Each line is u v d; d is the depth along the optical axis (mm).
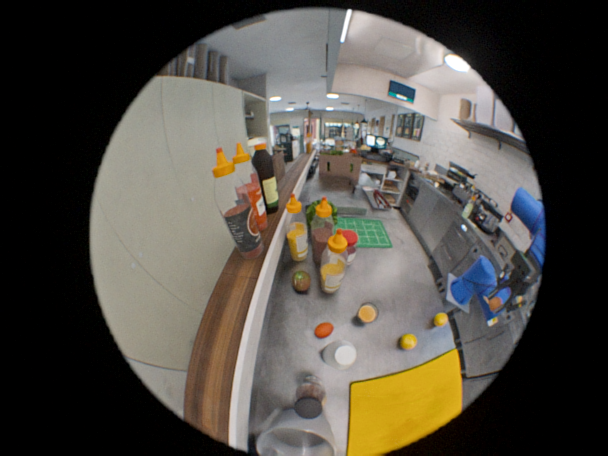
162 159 442
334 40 258
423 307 368
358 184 1168
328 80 966
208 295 1013
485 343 312
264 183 409
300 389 157
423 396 126
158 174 447
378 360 264
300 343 314
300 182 762
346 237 455
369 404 155
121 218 221
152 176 403
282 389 206
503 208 587
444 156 1514
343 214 788
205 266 1020
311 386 163
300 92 2602
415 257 546
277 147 4408
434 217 1479
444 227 1285
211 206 1085
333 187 958
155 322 368
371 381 208
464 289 471
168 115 323
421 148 2108
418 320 336
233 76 1009
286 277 480
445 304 600
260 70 1078
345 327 350
